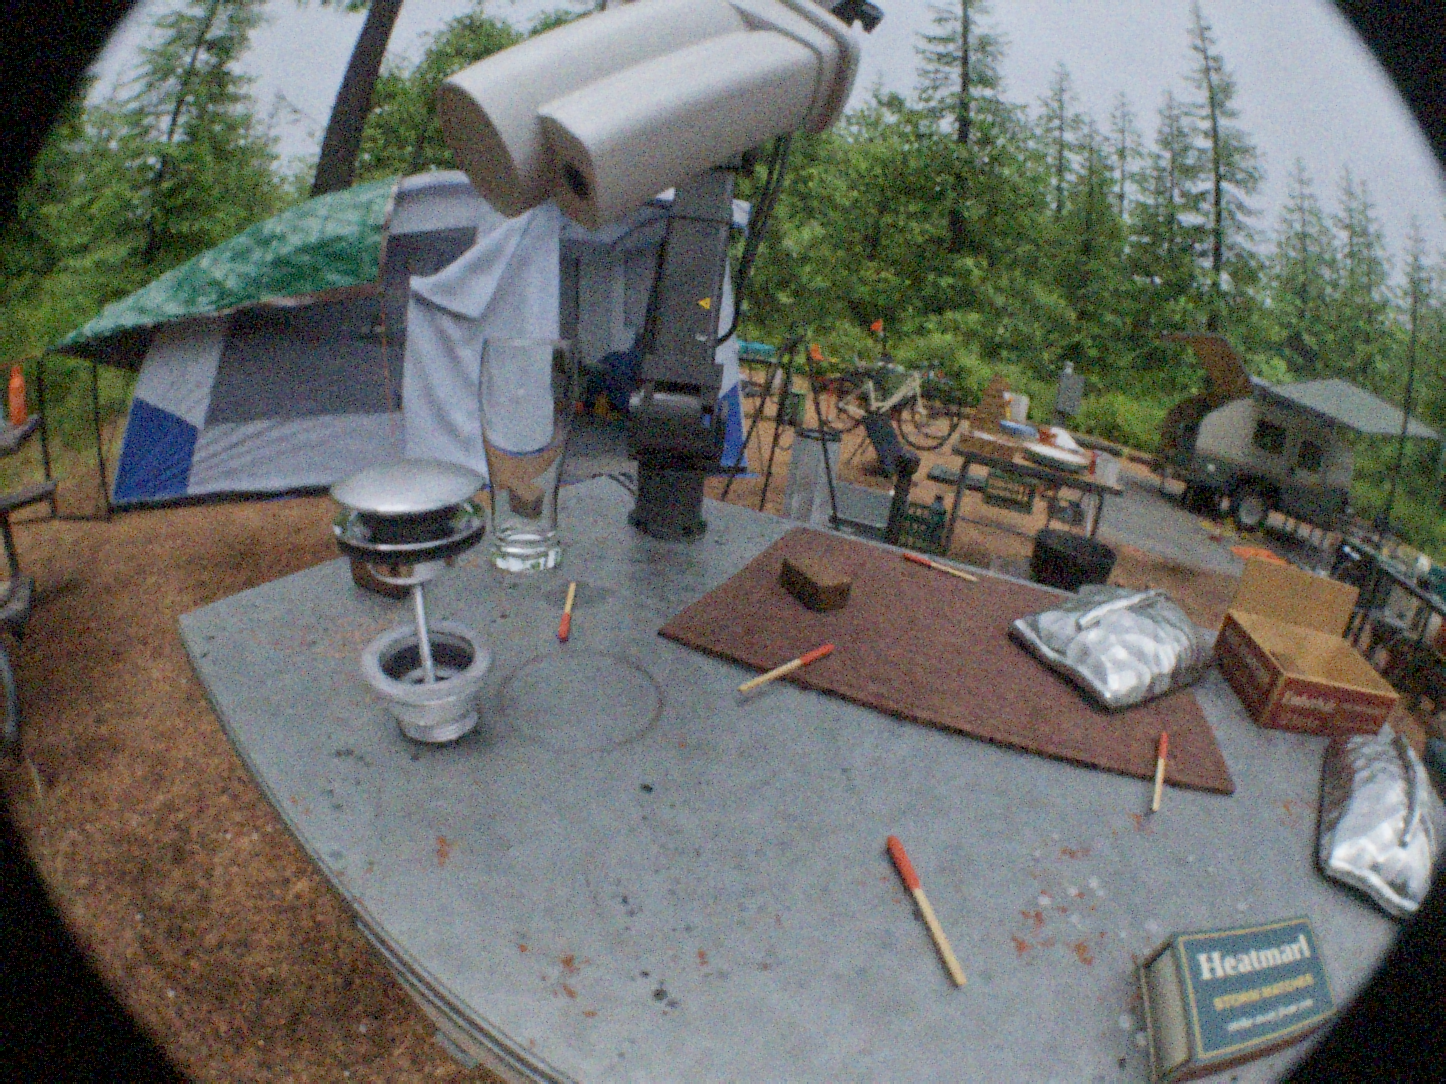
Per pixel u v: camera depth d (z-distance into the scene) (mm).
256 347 2129
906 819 202
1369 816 109
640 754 227
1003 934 142
